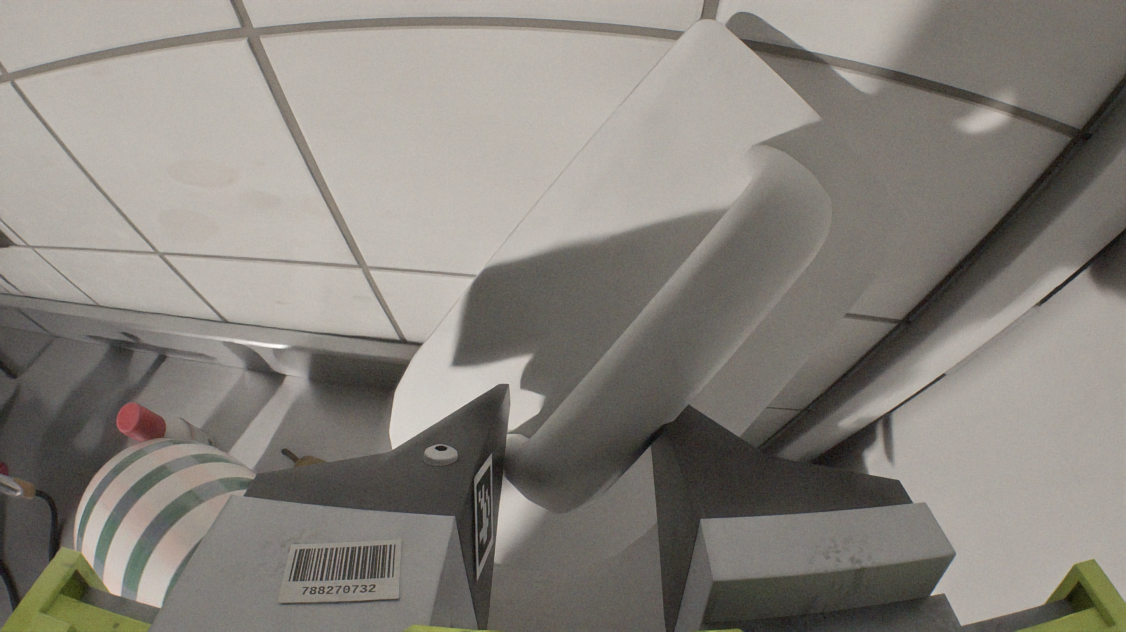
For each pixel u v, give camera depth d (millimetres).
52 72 161
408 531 72
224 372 418
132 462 257
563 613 345
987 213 192
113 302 369
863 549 67
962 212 195
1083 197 153
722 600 67
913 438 351
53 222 266
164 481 248
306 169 218
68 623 59
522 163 207
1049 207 169
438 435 104
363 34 157
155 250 291
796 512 78
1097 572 65
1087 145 146
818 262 137
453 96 179
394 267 285
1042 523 211
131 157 212
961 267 229
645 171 132
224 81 173
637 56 158
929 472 324
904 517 72
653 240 136
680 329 105
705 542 71
